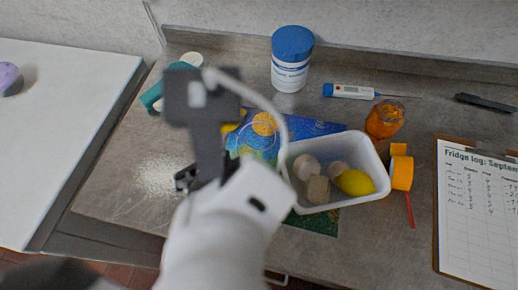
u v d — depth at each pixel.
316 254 0.496
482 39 0.605
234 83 0.176
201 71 0.207
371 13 0.616
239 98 0.206
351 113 0.654
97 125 0.721
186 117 0.201
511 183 0.537
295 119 0.654
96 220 0.776
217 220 0.205
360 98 0.669
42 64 0.864
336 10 0.630
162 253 1.279
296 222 0.526
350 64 0.731
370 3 0.596
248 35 0.741
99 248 0.811
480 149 0.572
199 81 0.206
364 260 0.485
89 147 0.699
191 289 0.149
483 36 0.598
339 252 0.495
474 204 0.520
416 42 0.651
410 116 0.639
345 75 0.720
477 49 0.628
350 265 0.483
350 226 0.517
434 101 0.657
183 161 0.615
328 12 0.640
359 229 0.514
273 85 0.711
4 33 1.052
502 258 0.470
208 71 0.162
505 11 0.543
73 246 0.705
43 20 0.925
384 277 0.469
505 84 0.665
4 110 0.770
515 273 0.457
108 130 0.758
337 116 0.653
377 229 0.511
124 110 0.821
